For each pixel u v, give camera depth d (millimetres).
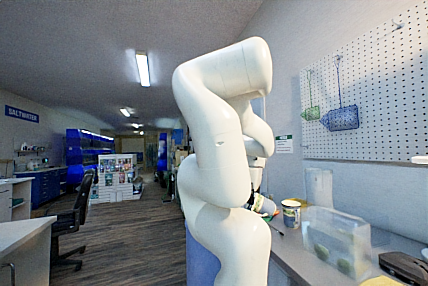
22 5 1676
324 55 1066
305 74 1178
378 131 801
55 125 5589
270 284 906
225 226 280
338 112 969
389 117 766
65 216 2094
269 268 912
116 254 2141
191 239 1166
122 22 1892
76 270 1890
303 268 546
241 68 264
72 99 4525
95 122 7951
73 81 3405
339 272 530
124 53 2474
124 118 7185
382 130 788
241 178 259
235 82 279
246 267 253
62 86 3651
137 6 1691
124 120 7633
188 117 259
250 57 256
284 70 1393
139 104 5136
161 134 7339
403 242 695
